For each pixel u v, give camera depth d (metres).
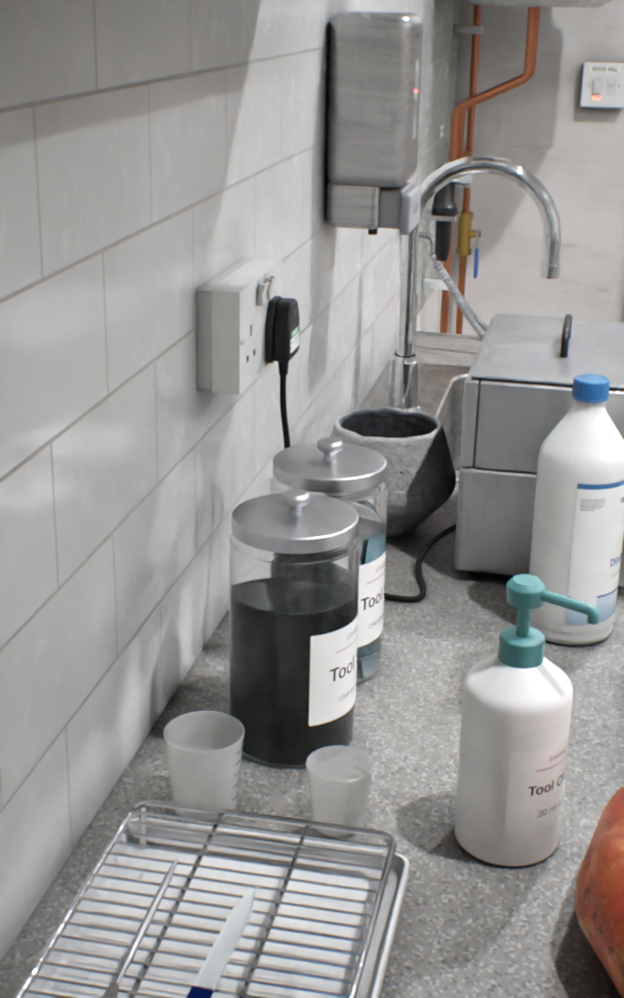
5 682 0.802
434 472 1.448
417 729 1.111
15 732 0.824
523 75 2.412
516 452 1.327
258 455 1.373
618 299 2.896
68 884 0.910
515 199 2.867
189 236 1.077
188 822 0.981
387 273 2.094
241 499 1.321
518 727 0.898
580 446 1.197
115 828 0.972
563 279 2.904
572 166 2.821
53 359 0.828
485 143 2.840
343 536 1.001
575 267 2.891
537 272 2.910
